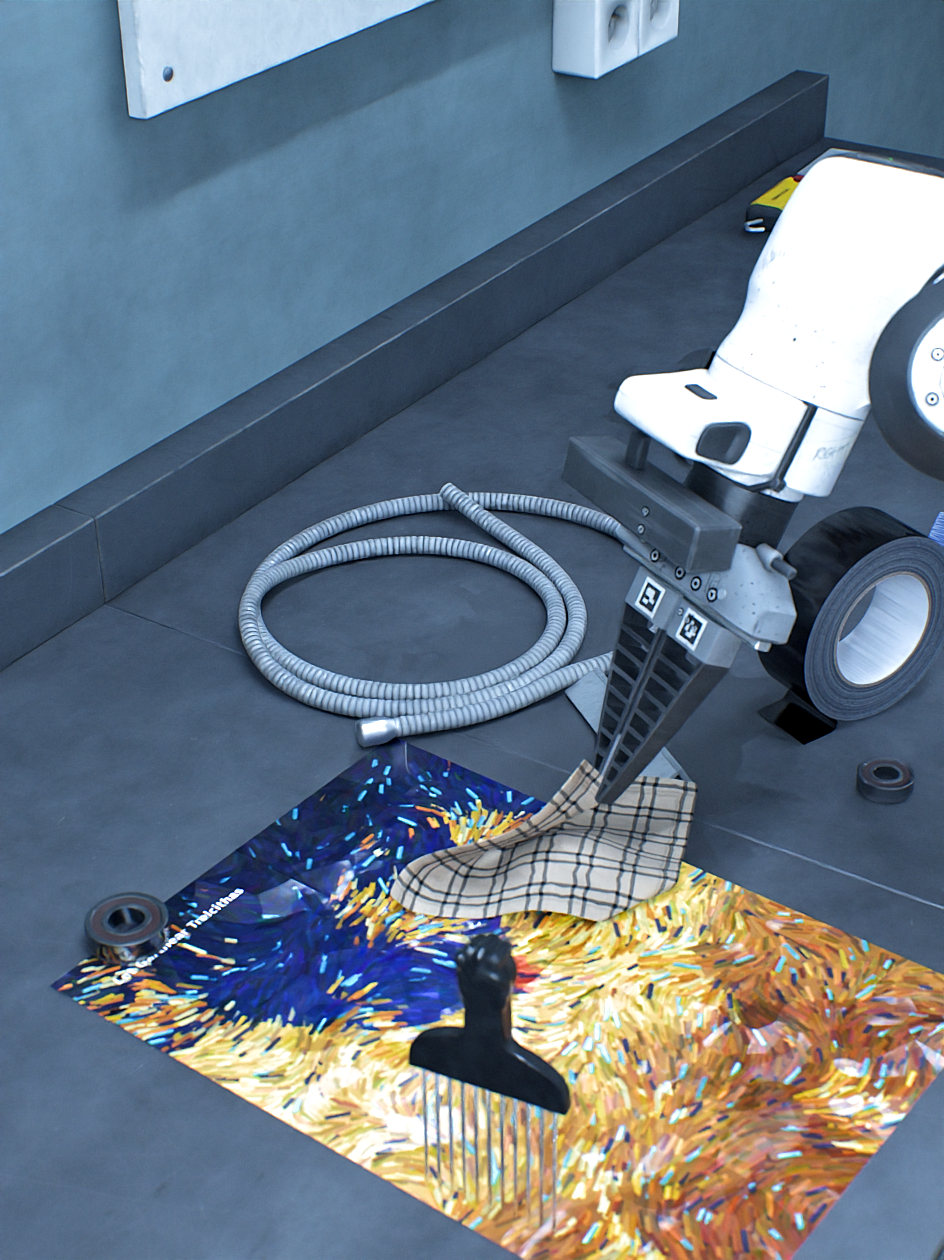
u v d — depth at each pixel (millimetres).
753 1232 988
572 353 1848
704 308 1930
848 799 1280
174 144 1474
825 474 1115
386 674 1407
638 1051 1093
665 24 1936
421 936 1174
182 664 1420
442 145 1763
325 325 1693
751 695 1380
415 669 1411
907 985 1134
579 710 1360
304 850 1242
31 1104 1067
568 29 1851
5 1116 1060
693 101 2132
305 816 1271
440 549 1535
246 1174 1024
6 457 1419
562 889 1186
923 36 2613
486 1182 1017
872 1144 1035
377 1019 1116
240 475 1584
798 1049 1093
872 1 2447
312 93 1592
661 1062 1086
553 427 1723
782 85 2272
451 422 1733
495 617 1468
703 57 2123
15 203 1358
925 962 1151
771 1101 1061
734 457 1088
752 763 1314
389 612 1475
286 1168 1027
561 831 1229
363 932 1178
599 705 1353
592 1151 1033
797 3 2275
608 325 1899
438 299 1777
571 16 1843
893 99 2588
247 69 1462
